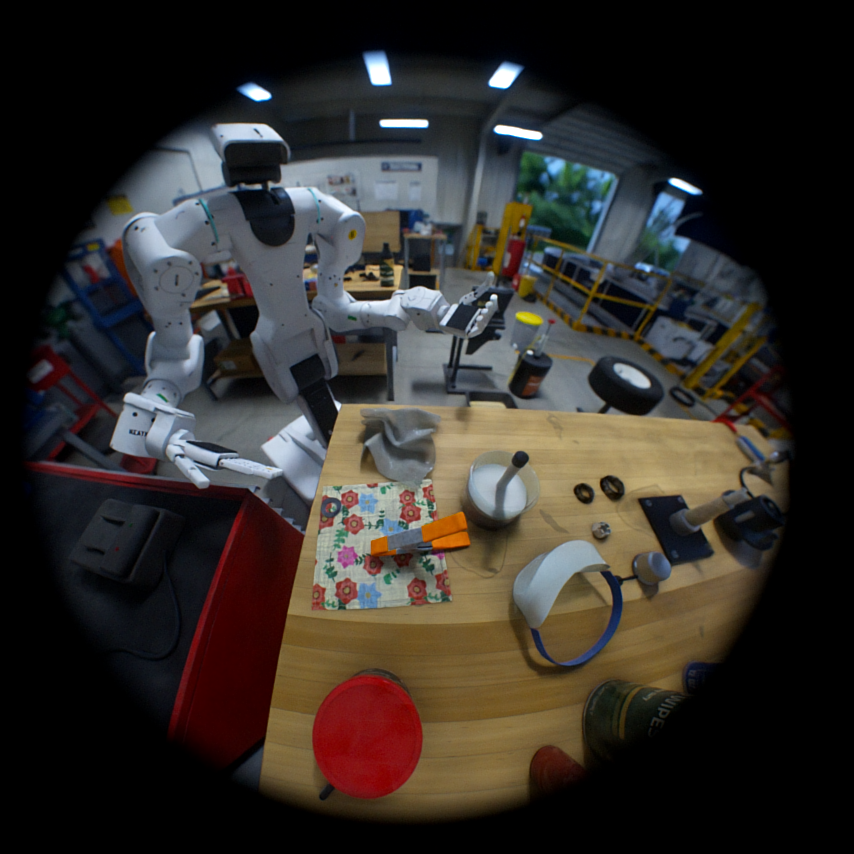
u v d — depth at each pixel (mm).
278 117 3827
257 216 349
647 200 5250
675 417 1913
